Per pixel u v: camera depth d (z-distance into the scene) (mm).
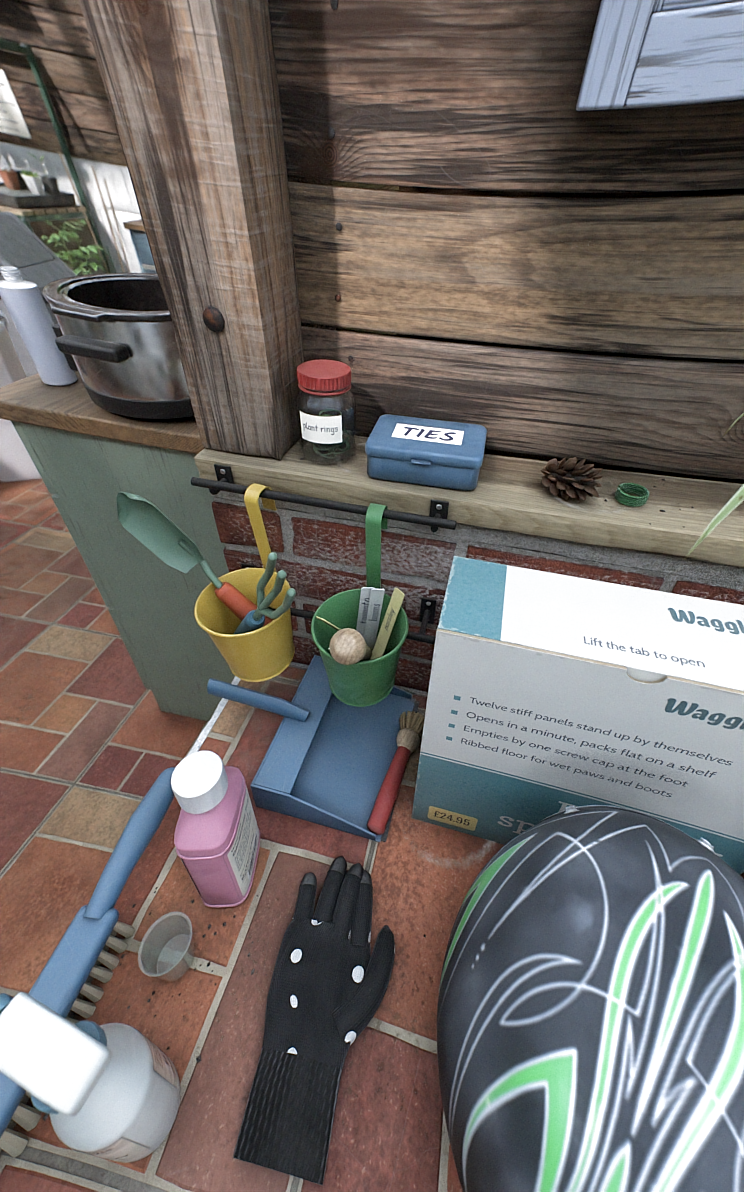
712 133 417
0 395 866
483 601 435
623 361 518
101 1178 440
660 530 495
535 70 416
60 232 2936
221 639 541
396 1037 489
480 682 434
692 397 526
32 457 935
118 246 3341
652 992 308
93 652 1602
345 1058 478
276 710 665
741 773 426
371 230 499
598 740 445
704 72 371
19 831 1210
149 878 575
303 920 530
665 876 353
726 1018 302
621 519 506
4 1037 328
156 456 862
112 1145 380
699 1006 303
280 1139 436
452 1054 356
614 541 513
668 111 414
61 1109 314
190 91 392
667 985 309
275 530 626
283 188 482
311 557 644
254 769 669
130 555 1044
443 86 431
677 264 465
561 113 425
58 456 915
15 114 3074
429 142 451
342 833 612
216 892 525
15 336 2388
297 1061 456
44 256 2402
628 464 582
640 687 392
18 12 2826
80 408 851
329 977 495
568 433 574
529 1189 300
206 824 460
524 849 404
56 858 1167
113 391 786
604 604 438
